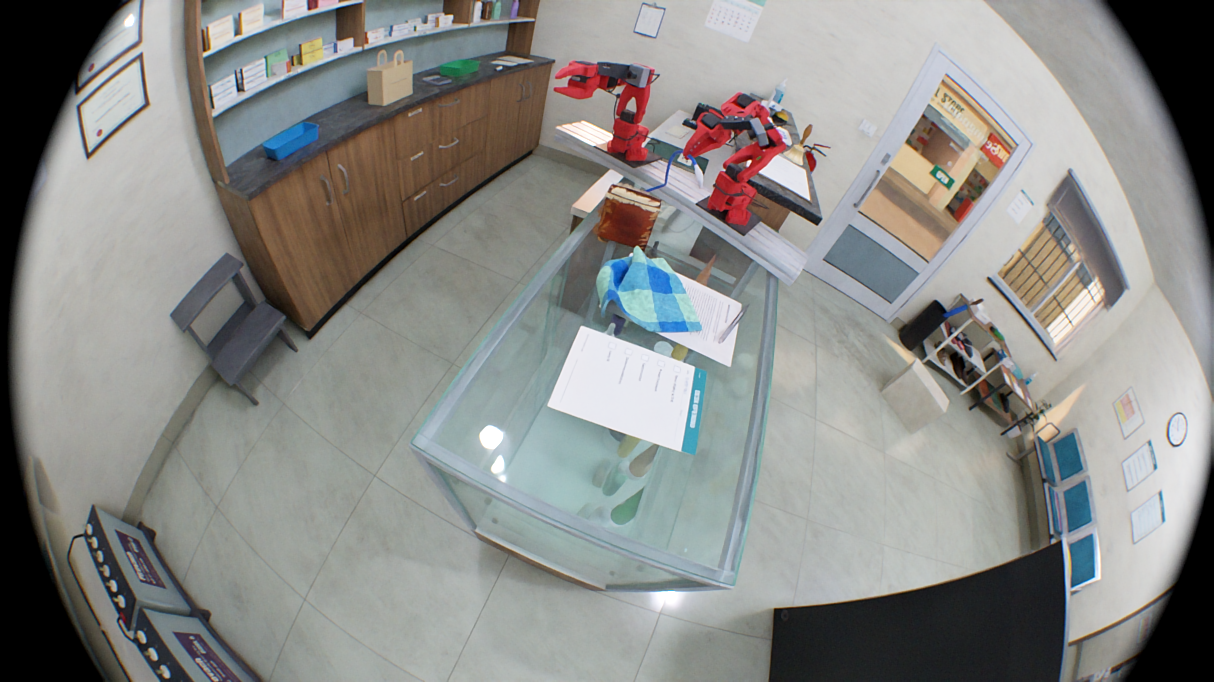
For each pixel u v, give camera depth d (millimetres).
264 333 1113
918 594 642
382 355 1491
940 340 2594
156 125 357
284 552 896
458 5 1337
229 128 714
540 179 2588
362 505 1119
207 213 813
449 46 1635
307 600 834
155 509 647
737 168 691
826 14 1339
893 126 1668
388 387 1417
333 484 1121
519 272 1976
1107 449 1107
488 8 1535
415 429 1353
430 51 1532
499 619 1035
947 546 1559
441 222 2077
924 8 964
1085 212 1011
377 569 1007
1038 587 299
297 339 1396
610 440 1151
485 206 2256
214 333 1064
